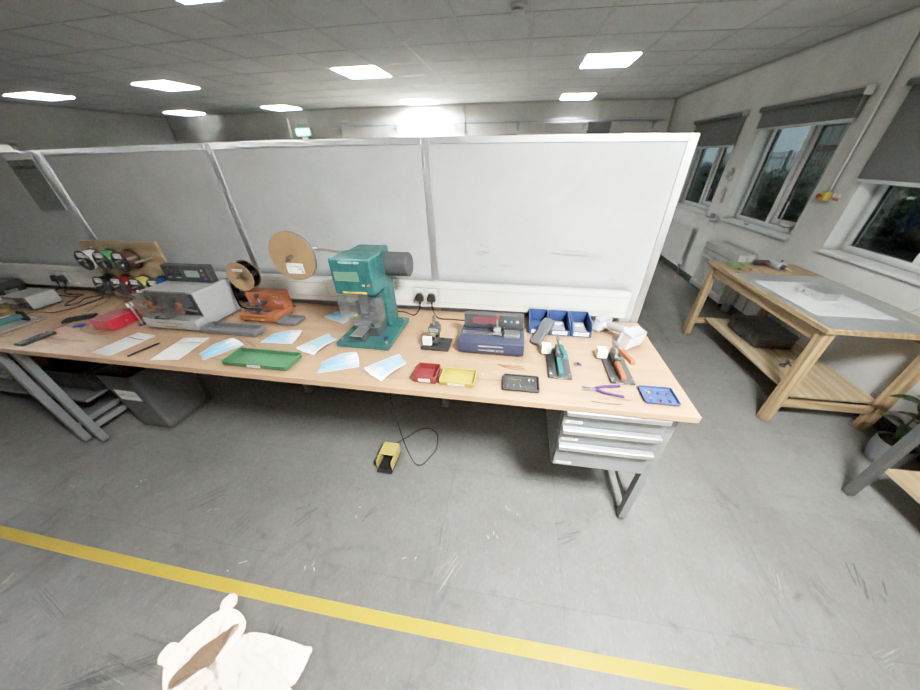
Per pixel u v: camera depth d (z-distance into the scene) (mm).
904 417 1949
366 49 2893
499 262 1641
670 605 1279
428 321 1731
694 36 2608
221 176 1605
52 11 1979
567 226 1489
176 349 1495
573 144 1302
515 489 1744
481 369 1337
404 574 1388
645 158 1290
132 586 1342
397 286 1763
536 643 1183
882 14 2123
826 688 1060
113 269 1956
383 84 4299
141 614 1258
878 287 2150
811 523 1556
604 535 1525
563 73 3804
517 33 2563
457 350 1469
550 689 1077
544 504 1667
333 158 1478
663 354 2918
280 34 2508
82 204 1832
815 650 1147
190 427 2160
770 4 2031
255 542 1506
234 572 1394
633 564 1413
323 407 2331
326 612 1269
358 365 1368
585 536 1522
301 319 1739
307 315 1810
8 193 1868
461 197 1489
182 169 1619
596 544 1490
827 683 1071
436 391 1213
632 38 2667
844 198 2425
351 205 1592
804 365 1889
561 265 1599
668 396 1172
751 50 2929
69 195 1810
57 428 2152
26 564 1410
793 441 2012
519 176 1401
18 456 1942
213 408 2326
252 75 3699
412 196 1521
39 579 1359
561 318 1700
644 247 1487
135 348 1507
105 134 5800
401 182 1492
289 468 1871
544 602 1295
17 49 2592
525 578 1371
